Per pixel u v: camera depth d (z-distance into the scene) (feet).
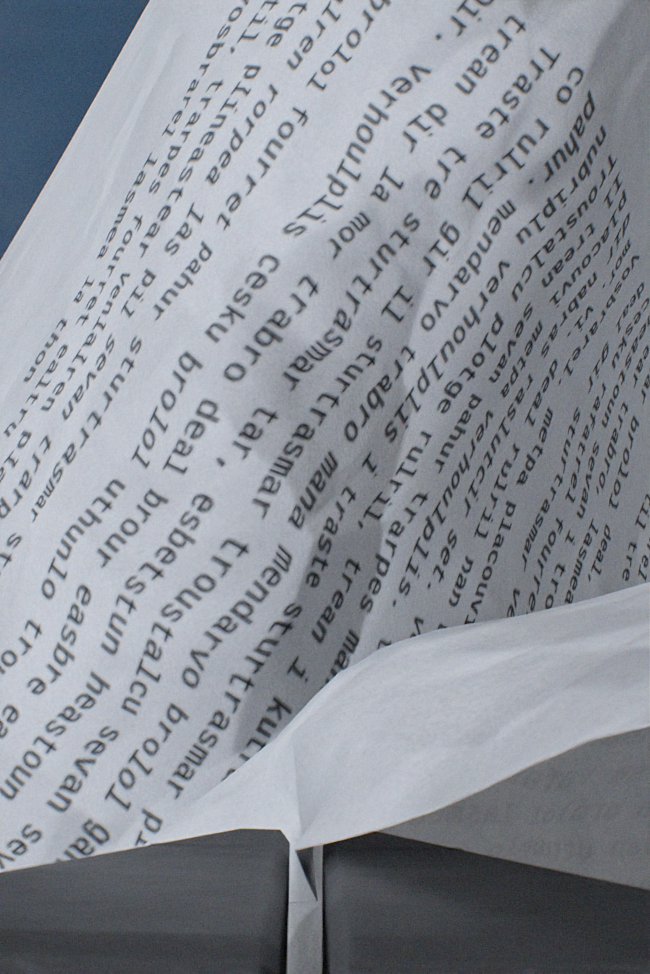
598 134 0.773
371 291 0.730
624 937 0.352
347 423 0.731
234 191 0.742
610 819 0.702
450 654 0.511
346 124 0.732
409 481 0.760
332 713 0.527
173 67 0.815
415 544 0.773
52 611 0.737
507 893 0.411
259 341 0.718
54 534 0.743
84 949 0.343
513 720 0.448
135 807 0.735
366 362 0.731
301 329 0.721
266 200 0.733
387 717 0.496
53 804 0.735
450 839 0.671
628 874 0.719
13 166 1.351
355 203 0.728
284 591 0.724
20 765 0.738
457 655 0.506
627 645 0.449
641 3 0.763
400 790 0.462
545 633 0.496
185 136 0.774
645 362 0.936
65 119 1.366
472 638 0.517
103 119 0.920
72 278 0.815
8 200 1.337
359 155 0.730
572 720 0.413
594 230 0.806
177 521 0.711
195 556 0.712
